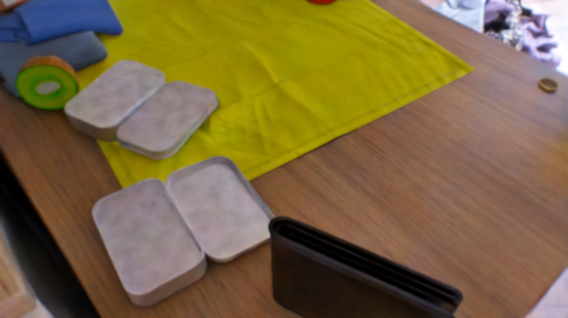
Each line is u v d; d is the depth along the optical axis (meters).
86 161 0.419
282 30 0.568
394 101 0.480
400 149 0.435
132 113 0.438
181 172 0.397
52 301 0.406
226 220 0.373
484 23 1.753
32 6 0.542
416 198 0.395
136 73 0.470
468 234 0.371
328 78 0.505
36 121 0.454
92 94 0.445
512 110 0.474
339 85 0.497
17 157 0.421
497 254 0.359
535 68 0.524
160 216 0.377
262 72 0.507
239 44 0.540
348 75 0.509
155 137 0.414
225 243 0.357
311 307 0.303
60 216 0.378
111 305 0.327
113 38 0.551
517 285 0.341
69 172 0.410
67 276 0.852
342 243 0.262
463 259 0.356
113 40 0.549
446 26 0.581
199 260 0.328
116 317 0.321
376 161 0.424
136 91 0.451
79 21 0.515
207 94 0.455
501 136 0.448
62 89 0.450
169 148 0.405
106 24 0.534
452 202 0.393
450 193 0.399
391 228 0.374
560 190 0.403
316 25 0.577
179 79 0.500
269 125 0.453
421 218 0.381
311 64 0.522
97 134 0.428
